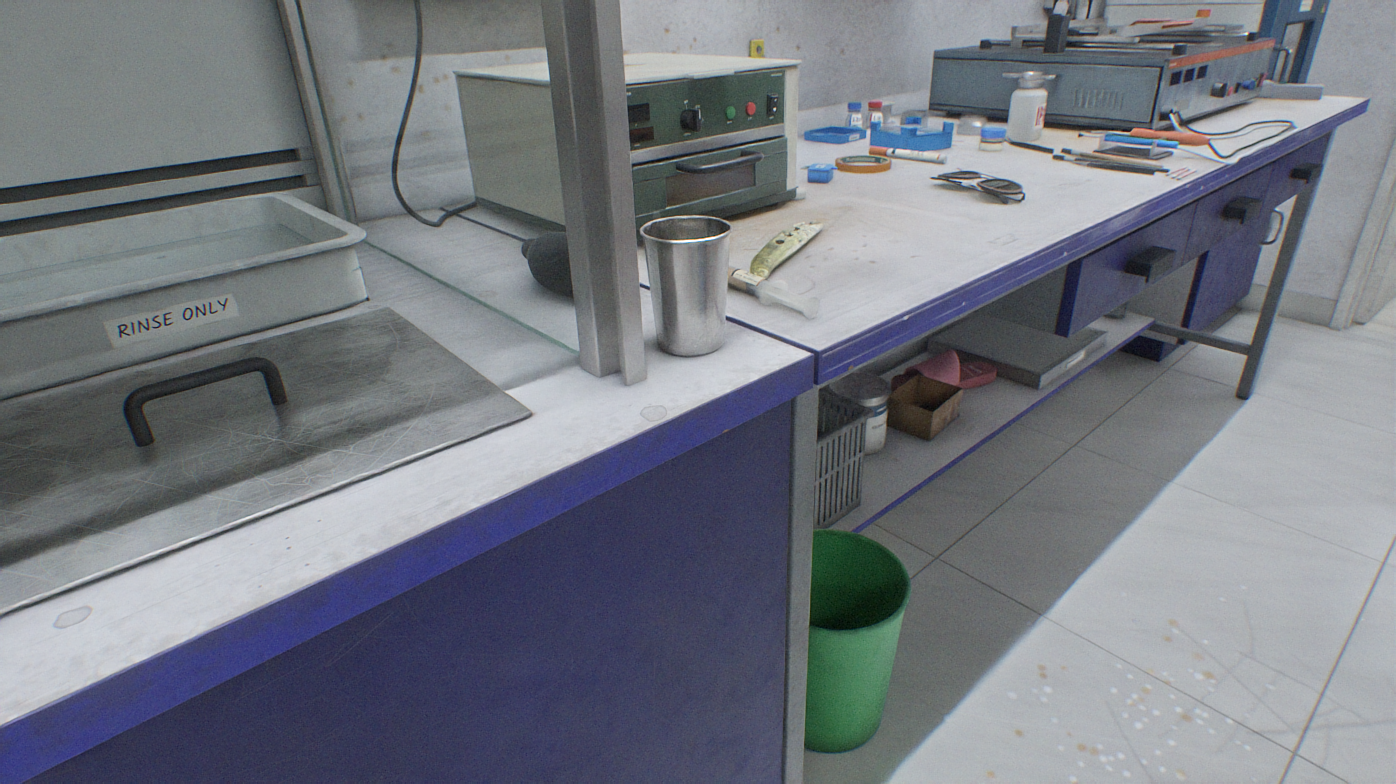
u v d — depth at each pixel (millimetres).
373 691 446
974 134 1433
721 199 907
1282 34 1934
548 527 497
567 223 534
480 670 496
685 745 686
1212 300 2262
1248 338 2409
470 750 512
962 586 1455
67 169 769
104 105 773
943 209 971
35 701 319
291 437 497
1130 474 1767
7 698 321
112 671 332
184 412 533
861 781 1105
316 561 394
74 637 351
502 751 533
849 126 1475
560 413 525
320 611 385
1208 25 1835
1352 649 1292
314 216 771
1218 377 2181
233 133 853
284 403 540
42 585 376
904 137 1281
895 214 957
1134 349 2319
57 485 455
